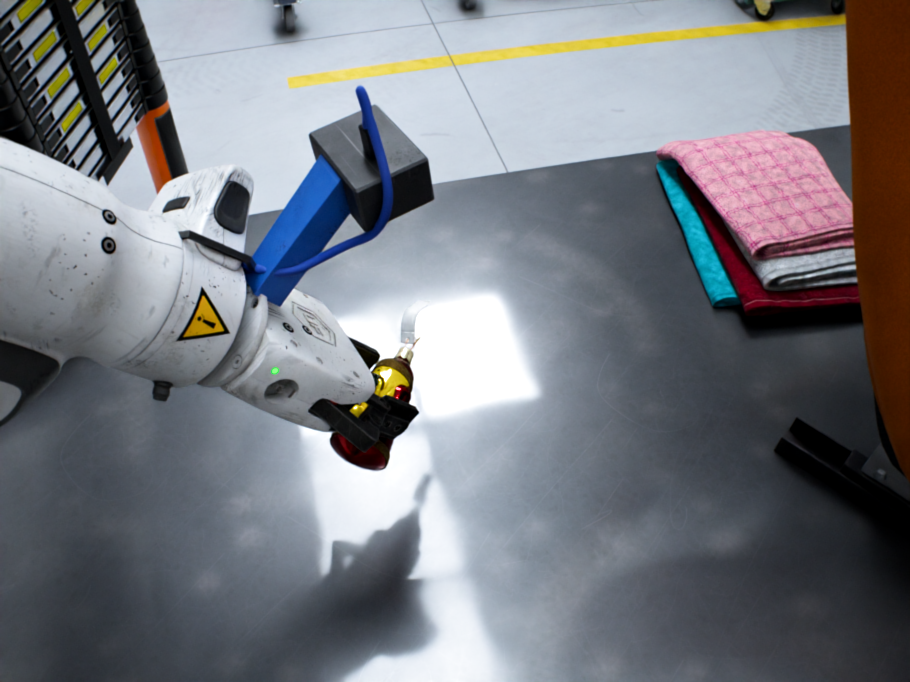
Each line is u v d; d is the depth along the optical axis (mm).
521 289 889
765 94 2552
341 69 2596
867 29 443
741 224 872
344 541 694
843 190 1016
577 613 655
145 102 1464
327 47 2687
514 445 760
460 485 731
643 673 623
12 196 333
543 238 943
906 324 525
